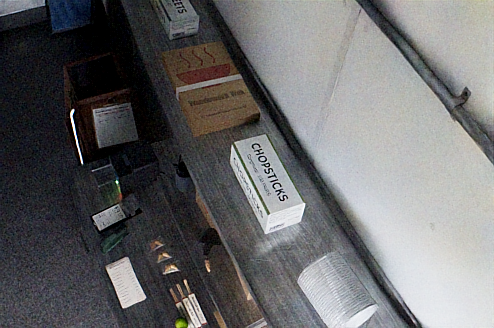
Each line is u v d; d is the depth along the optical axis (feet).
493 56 2.560
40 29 10.742
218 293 5.793
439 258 3.446
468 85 2.753
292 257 3.906
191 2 4.774
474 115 2.792
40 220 8.293
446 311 3.588
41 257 7.929
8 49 9.961
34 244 7.984
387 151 3.500
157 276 6.226
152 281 6.155
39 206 8.428
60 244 8.256
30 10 10.405
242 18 4.656
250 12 4.483
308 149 4.373
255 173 3.883
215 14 5.077
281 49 4.214
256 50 4.605
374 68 3.319
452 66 2.794
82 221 6.130
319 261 3.558
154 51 4.513
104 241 5.992
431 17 2.789
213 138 4.235
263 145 4.071
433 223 3.371
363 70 3.416
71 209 8.743
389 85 3.257
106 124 7.368
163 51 4.561
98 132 7.220
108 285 5.835
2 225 7.823
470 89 2.752
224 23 4.992
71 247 8.338
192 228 6.125
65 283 7.914
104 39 11.494
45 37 10.683
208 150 4.143
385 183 3.640
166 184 6.308
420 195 3.379
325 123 4.014
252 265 3.723
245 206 3.990
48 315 7.439
